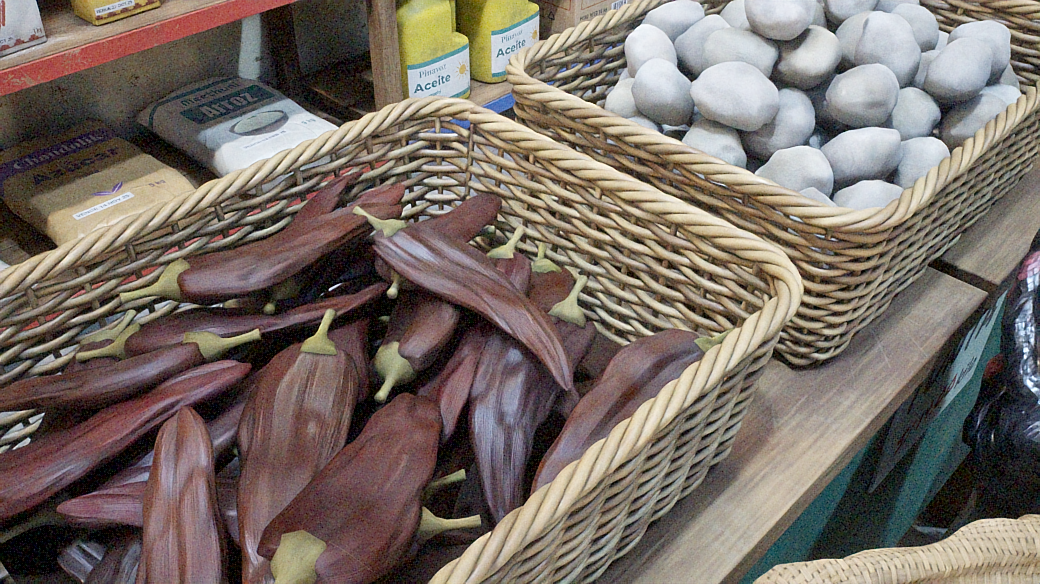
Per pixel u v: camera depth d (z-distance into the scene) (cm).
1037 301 48.6
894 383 49.8
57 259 39.8
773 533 43.3
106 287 41.9
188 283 37.0
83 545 35.0
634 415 32.7
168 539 30.0
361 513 29.4
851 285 46.0
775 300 37.9
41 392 35.2
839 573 31.6
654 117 54.0
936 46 64.2
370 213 42.7
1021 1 62.7
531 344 37.1
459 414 36.8
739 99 49.7
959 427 77.1
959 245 59.6
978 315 56.2
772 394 49.0
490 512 35.5
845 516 59.1
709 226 42.1
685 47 58.7
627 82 57.3
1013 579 31.8
